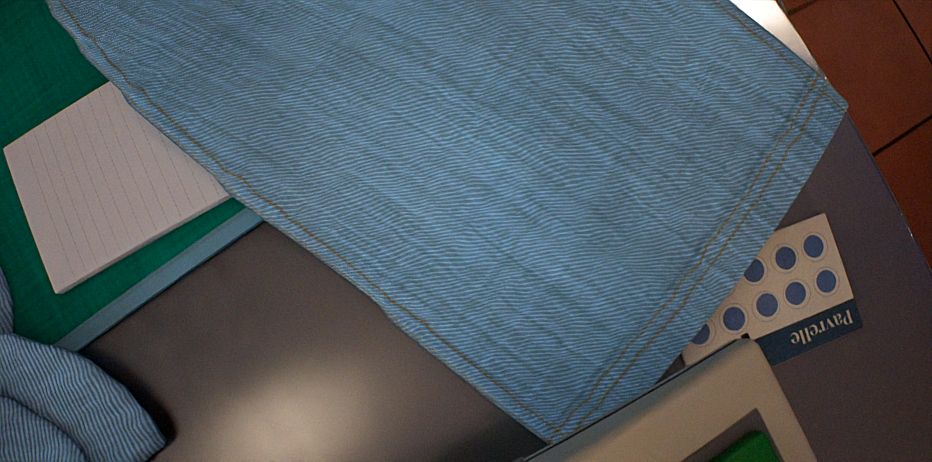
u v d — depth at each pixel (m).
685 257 0.287
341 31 0.306
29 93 0.317
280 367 0.302
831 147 0.314
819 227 0.307
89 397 0.288
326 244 0.305
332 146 0.303
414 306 0.302
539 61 0.297
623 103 0.294
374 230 0.304
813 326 0.301
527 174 0.291
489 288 0.297
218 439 0.298
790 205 0.290
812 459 0.222
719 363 0.225
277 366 0.302
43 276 0.304
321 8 0.310
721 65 0.296
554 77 0.296
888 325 0.302
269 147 0.300
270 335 0.304
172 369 0.302
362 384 0.301
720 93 0.295
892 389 0.298
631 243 0.286
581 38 0.300
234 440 0.298
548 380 0.296
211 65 0.304
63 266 0.297
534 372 0.296
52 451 0.285
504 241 0.294
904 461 0.293
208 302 0.306
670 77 0.297
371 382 0.301
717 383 0.222
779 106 0.293
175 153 0.304
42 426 0.286
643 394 0.236
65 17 0.318
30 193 0.302
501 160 0.293
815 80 0.296
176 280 0.306
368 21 0.305
